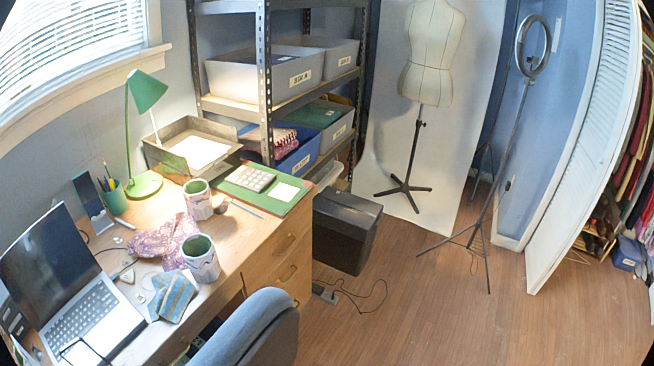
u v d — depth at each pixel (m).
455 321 1.373
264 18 0.849
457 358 1.192
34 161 0.598
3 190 0.475
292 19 1.620
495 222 1.921
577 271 1.569
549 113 1.281
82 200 0.708
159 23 0.881
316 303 1.473
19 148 0.524
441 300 1.490
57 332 0.430
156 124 1.072
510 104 2.043
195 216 0.846
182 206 0.908
